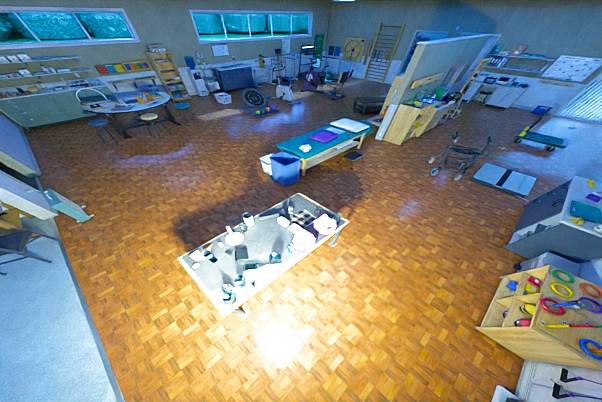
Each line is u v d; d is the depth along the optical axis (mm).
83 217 2909
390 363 1819
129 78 6009
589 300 1714
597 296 1722
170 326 2009
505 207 3311
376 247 2715
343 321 2061
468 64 5334
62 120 5360
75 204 3083
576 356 1452
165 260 2534
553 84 6022
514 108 6819
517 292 2001
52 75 5065
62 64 5048
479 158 4425
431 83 4591
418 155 4485
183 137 4967
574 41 5358
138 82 6201
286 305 2166
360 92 7945
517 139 4931
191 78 6864
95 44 5162
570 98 6017
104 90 5483
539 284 2045
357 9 7954
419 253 2656
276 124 5607
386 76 8816
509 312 1866
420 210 3235
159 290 2264
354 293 2268
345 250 2675
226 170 3971
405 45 7708
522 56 5950
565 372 1479
